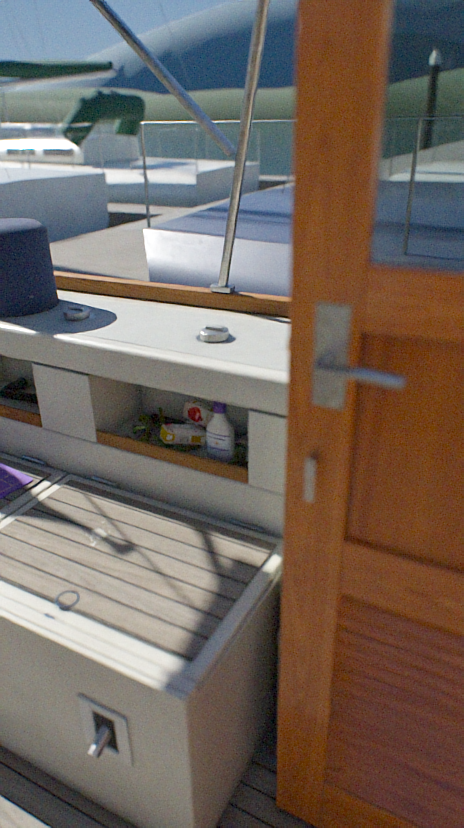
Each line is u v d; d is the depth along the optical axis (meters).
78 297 1.726
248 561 1.261
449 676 0.898
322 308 0.754
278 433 1.236
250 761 1.344
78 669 1.081
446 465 0.774
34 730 1.269
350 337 0.755
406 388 0.758
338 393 0.791
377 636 0.933
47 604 1.168
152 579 1.217
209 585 1.199
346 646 0.981
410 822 1.071
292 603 0.988
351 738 1.055
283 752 1.159
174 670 1.025
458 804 1.003
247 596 1.178
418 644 0.910
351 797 1.116
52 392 1.512
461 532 0.802
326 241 0.721
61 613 1.146
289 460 0.876
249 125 1.312
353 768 1.090
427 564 0.840
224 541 1.321
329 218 0.708
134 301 1.684
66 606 1.152
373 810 1.101
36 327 1.490
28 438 1.632
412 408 0.765
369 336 0.754
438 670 0.906
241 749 1.270
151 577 1.222
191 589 1.190
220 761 1.169
